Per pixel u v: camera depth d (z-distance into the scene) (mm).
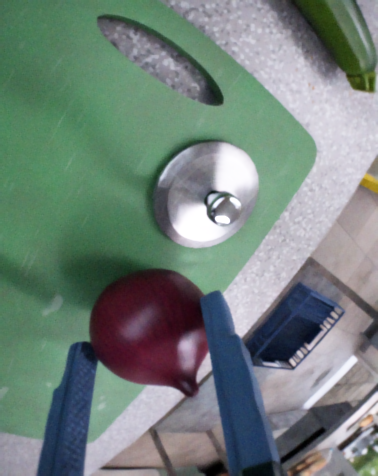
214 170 173
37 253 162
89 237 170
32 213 151
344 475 2126
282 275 267
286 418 2810
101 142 150
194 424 1825
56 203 154
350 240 1852
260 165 192
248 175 183
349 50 156
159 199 170
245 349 125
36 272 166
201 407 1724
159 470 2579
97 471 2064
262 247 241
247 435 83
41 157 141
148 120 154
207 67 151
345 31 144
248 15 154
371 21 183
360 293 2272
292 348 1759
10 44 109
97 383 228
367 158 247
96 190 160
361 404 907
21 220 150
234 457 78
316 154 206
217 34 154
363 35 145
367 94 215
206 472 3261
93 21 119
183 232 184
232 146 173
